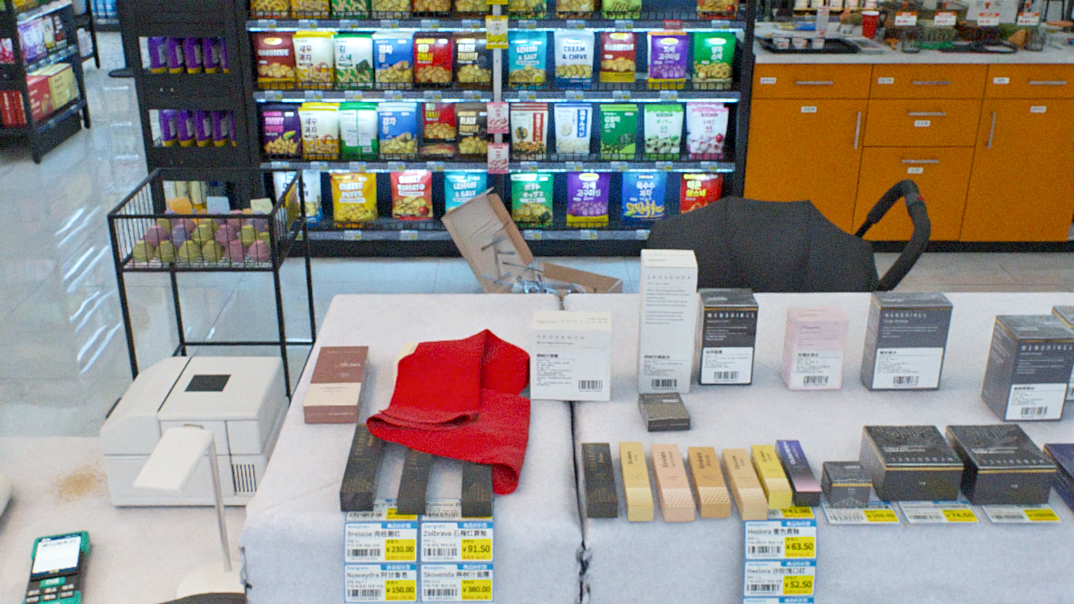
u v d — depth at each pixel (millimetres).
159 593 1470
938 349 1271
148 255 3107
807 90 4419
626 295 1558
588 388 1262
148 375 1717
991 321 1479
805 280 2090
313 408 1210
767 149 4515
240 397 1631
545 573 1076
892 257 4733
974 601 1096
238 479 1631
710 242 2146
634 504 1044
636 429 1210
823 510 1064
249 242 3122
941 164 4551
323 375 1273
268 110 4456
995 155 4539
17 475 1736
